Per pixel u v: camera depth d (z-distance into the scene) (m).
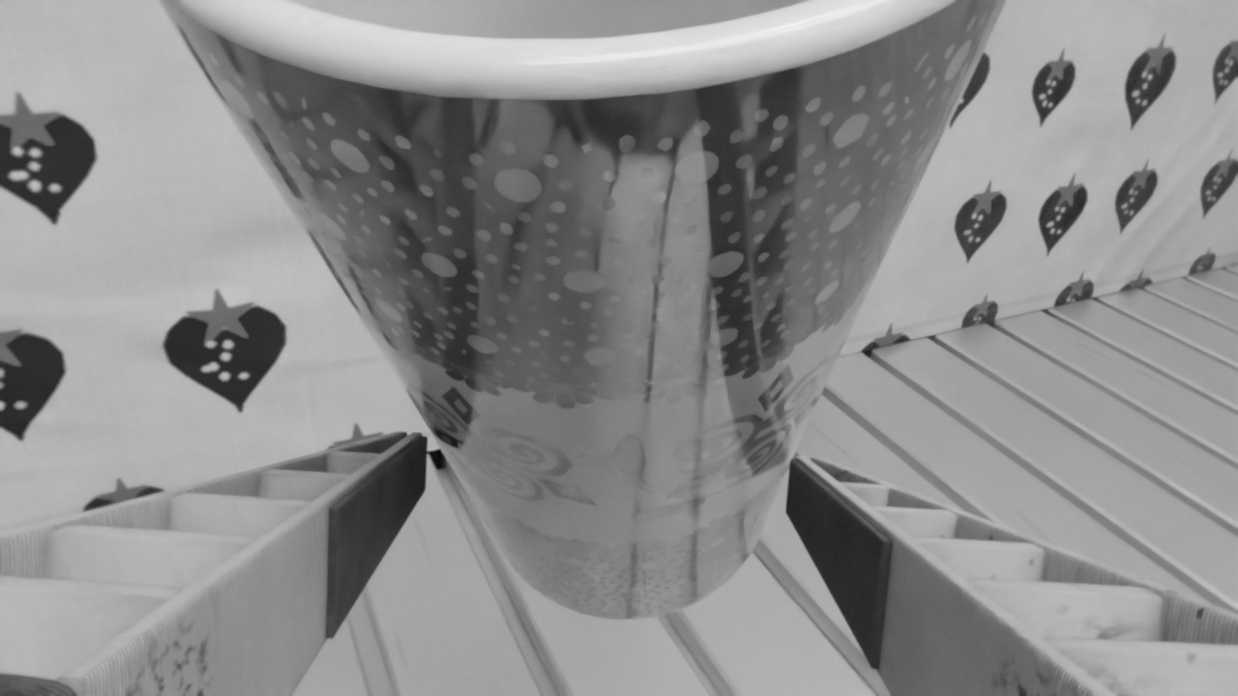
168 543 0.077
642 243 0.069
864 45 0.058
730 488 0.127
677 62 0.055
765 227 0.071
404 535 0.365
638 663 0.313
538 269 0.072
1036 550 0.093
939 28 0.062
